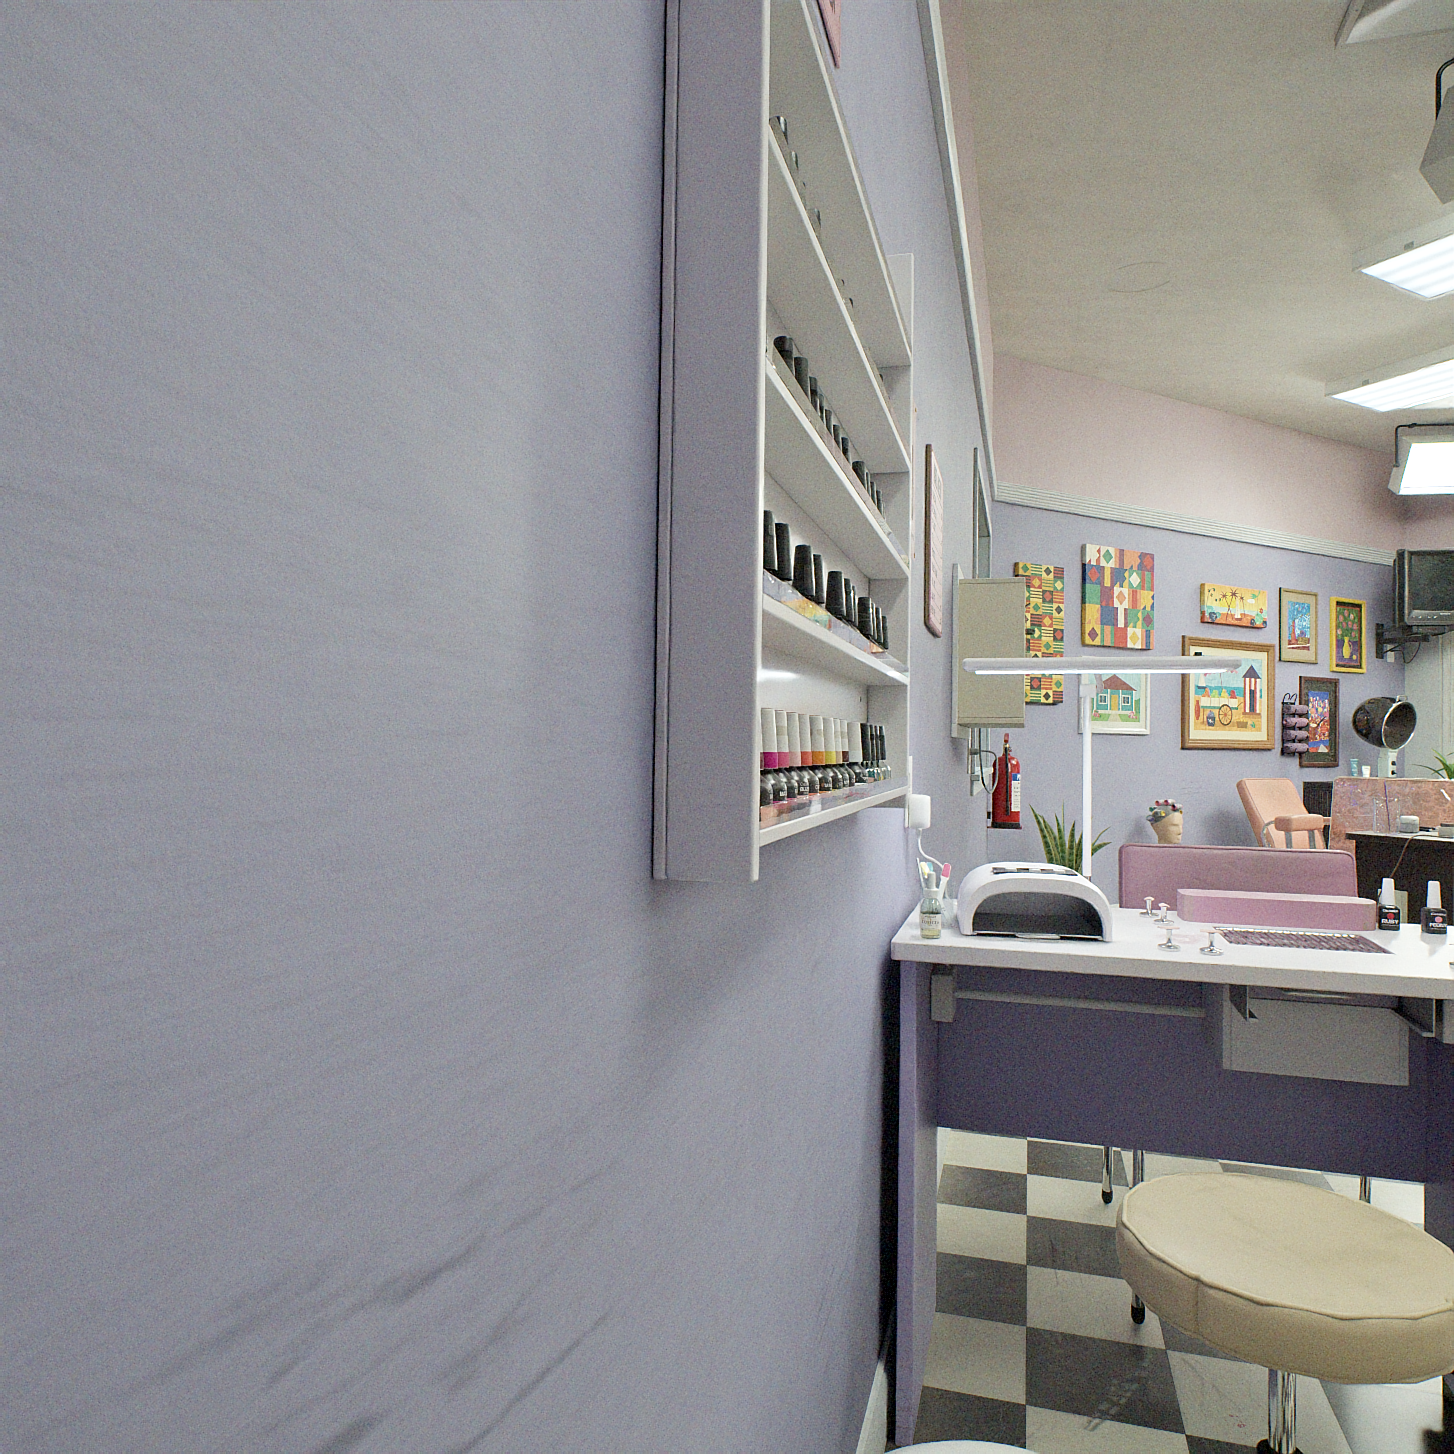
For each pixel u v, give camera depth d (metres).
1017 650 2.968
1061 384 6.175
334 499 0.333
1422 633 7.255
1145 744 6.487
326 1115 0.332
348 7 0.338
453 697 0.403
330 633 0.332
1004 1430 1.603
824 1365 1.162
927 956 1.538
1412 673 7.819
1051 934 1.582
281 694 0.310
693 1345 0.701
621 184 0.563
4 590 0.226
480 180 0.419
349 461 0.340
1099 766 6.290
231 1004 0.292
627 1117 0.582
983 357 4.765
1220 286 5.036
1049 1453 1.552
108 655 0.252
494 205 0.430
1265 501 7.088
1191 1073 1.827
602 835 0.545
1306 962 1.441
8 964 0.228
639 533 0.593
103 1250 0.252
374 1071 0.356
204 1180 0.282
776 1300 0.935
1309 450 7.332
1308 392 6.500
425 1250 0.387
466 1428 0.416
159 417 0.266
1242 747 6.887
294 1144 0.317
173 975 0.272
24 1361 0.232
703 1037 0.718
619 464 0.563
